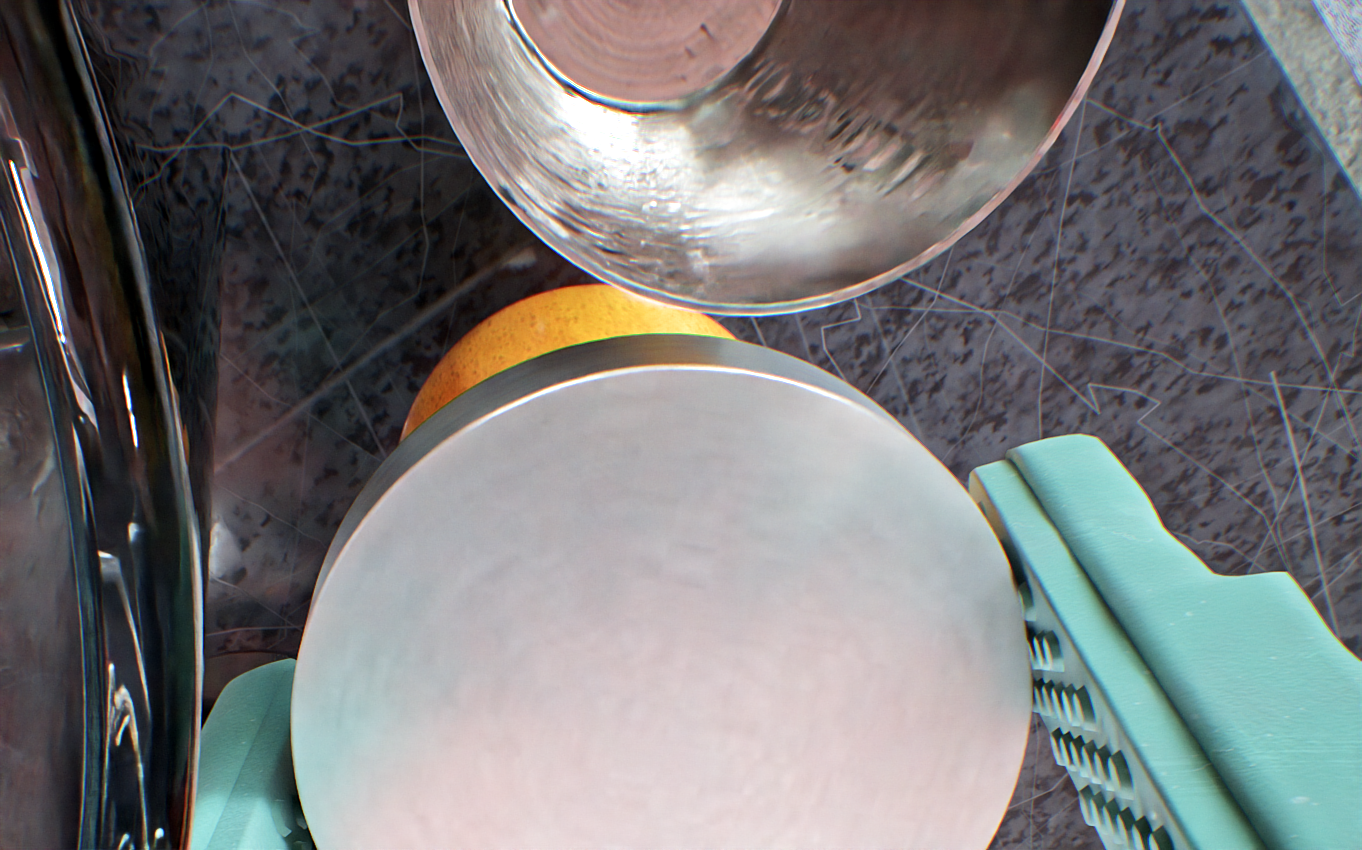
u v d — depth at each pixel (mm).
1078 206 176
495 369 153
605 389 102
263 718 130
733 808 118
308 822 116
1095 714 94
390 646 110
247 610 192
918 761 117
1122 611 96
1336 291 183
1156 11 166
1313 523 199
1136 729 86
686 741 115
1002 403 187
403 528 106
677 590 109
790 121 120
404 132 166
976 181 95
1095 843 221
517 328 156
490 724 113
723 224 108
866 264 96
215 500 184
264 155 166
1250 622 91
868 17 117
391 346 177
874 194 103
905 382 184
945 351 183
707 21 133
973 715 115
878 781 117
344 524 113
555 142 113
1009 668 113
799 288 96
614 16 132
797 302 95
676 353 104
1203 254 180
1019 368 185
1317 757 77
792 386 102
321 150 166
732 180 116
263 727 128
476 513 105
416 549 106
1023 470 120
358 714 112
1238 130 173
